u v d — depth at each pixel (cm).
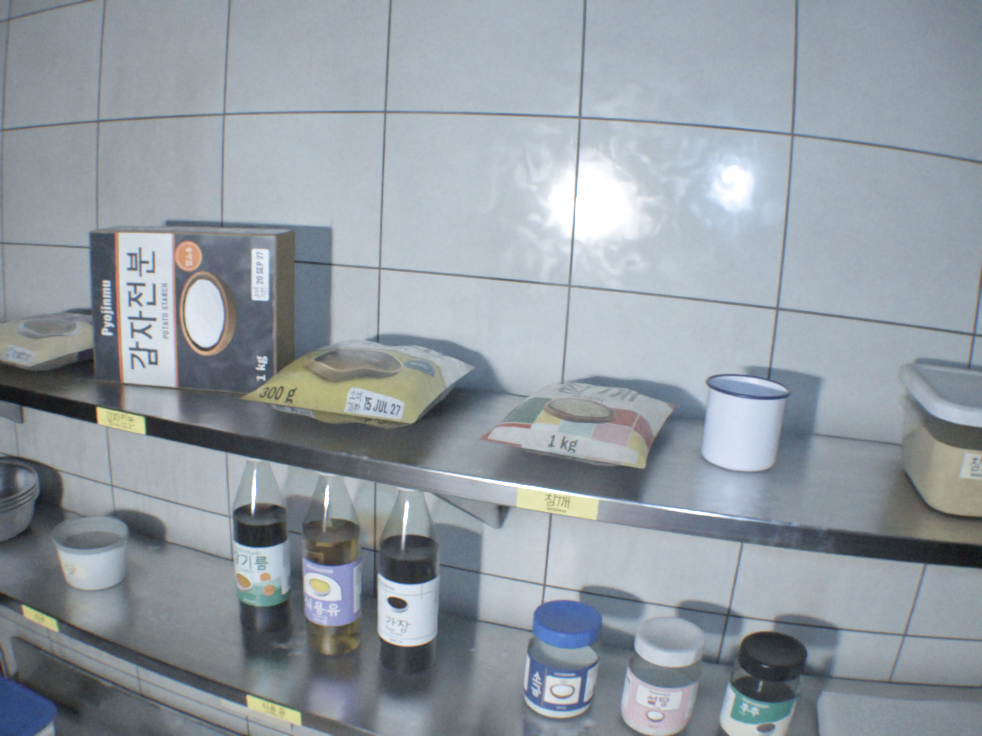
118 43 110.3
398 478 75.9
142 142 112.2
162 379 95.2
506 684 94.5
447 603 111.3
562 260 96.0
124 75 111.0
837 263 85.5
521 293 98.5
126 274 92.5
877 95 79.8
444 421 88.7
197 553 122.6
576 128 92.1
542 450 73.4
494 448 80.9
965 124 76.8
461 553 108.9
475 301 100.7
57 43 114.3
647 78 88.1
